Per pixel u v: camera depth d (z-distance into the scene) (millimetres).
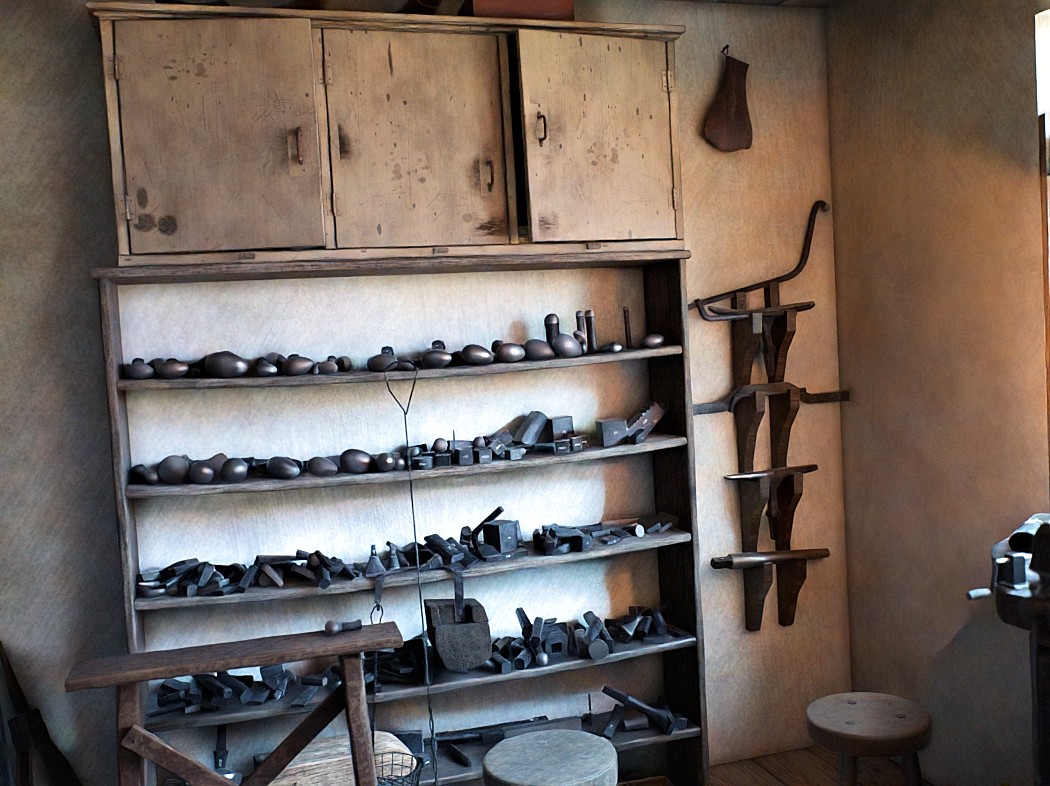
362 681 2368
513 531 2828
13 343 2586
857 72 3127
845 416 3313
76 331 2630
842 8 3176
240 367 2549
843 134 3216
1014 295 2581
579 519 3073
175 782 2686
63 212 2611
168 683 2624
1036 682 1548
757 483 3121
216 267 2474
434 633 2650
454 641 2656
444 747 2909
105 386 2656
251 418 2771
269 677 2644
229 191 2452
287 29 2452
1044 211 2471
